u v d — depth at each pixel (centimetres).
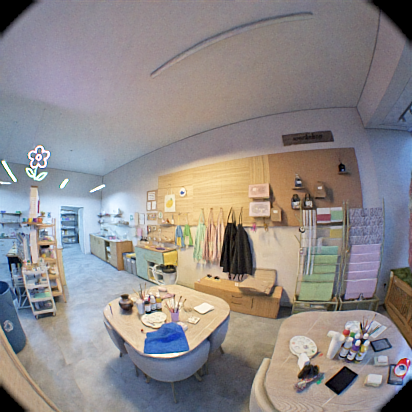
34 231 158.0
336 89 137.7
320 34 64.0
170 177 377.0
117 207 532.1
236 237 271.6
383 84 59.2
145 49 112.7
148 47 110.6
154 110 243.1
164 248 362.2
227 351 138.0
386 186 134.5
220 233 292.1
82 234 556.8
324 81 133.0
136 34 88.3
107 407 41.5
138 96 198.7
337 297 169.8
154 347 75.7
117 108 218.1
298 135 222.3
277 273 238.9
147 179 434.1
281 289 220.3
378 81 65.4
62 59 80.0
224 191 297.6
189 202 341.9
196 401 67.9
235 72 158.4
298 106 208.6
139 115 251.9
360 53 56.6
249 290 215.4
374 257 136.4
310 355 52.6
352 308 134.1
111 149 382.4
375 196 148.6
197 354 79.4
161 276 355.1
